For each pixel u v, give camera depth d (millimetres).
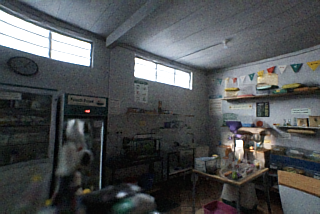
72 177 963
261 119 3912
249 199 2352
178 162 4173
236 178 1986
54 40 2559
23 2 2349
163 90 3964
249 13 2289
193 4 2132
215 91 4887
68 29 2646
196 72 4840
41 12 2451
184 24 2595
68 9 2302
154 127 3742
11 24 2339
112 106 3103
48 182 2125
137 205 928
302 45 3284
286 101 3563
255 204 2428
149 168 3588
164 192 3405
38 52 2453
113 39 2816
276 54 3649
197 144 4487
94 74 2909
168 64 4104
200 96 4928
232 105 4460
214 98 4895
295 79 3483
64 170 911
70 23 2627
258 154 3891
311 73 3339
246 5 2139
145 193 1171
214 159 2379
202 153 4031
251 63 4163
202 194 3340
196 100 4795
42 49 2484
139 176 3437
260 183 3723
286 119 3543
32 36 2424
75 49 2770
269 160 3624
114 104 3130
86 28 2758
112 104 3104
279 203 3127
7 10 2340
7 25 2309
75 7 2255
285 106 3571
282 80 3642
